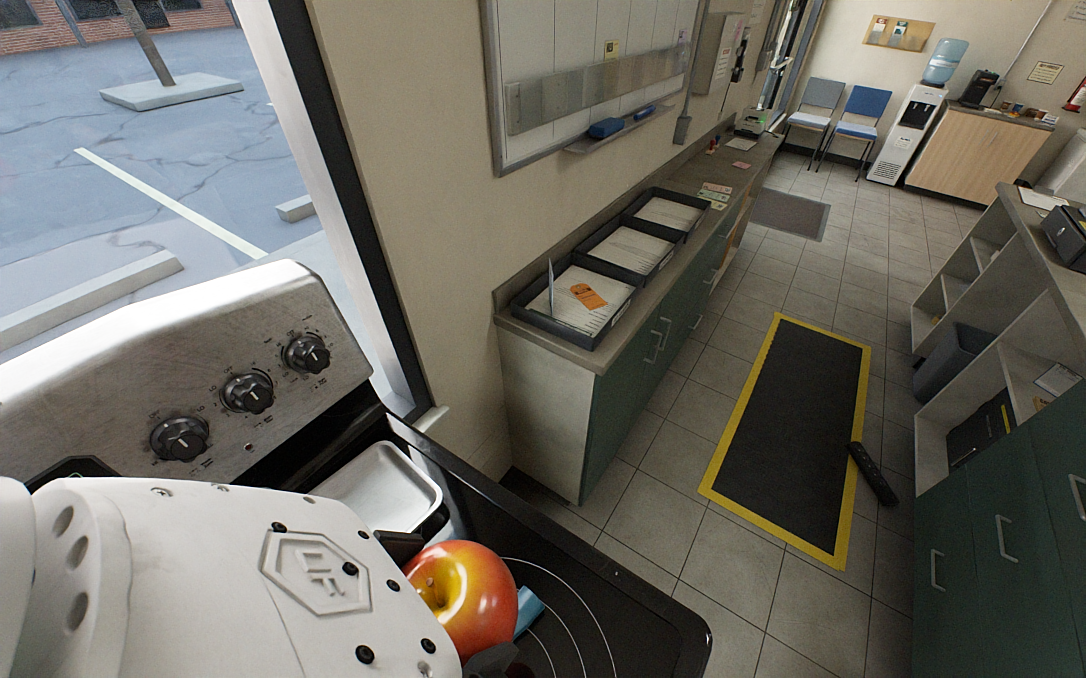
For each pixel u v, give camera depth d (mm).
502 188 871
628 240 1325
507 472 1595
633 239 1331
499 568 208
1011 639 881
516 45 718
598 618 447
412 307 787
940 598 1164
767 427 1916
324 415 561
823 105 4460
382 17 515
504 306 1048
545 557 493
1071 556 833
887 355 2326
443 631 136
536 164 940
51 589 66
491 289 993
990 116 3543
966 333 1960
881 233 3490
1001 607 948
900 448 1855
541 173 972
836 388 2115
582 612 451
